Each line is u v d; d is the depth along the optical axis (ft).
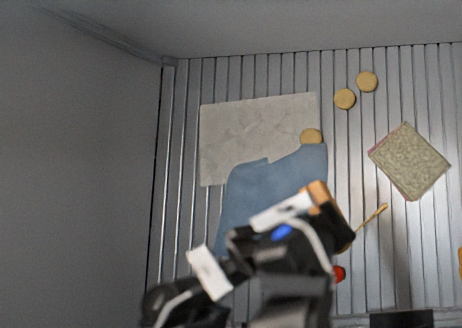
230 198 2.685
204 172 2.723
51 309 1.964
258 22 2.396
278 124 2.791
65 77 2.120
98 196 2.274
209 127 2.785
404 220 2.663
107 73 2.393
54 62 2.064
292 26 2.481
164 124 2.790
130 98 2.560
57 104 2.065
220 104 2.818
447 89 2.845
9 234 1.797
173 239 2.636
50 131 2.019
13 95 1.854
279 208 1.125
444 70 2.873
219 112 2.807
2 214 1.774
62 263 2.035
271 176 2.657
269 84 2.849
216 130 2.781
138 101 2.627
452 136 2.777
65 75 2.121
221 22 2.364
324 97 2.831
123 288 2.406
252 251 1.496
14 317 1.795
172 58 2.818
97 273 2.234
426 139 2.772
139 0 0.201
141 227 2.580
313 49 2.874
